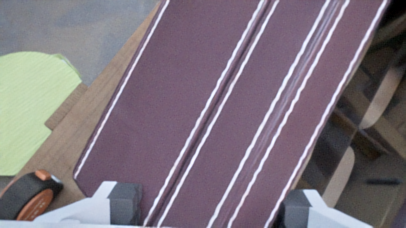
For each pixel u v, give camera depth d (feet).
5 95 3.091
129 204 0.410
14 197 1.409
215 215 0.374
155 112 0.516
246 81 0.414
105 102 1.829
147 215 0.448
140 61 0.598
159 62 0.557
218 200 0.380
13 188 1.423
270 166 0.383
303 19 0.390
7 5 4.786
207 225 0.378
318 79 0.385
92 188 0.558
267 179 0.387
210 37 0.491
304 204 0.409
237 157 0.383
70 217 0.363
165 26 0.584
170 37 0.561
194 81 0.480
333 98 0.412
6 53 4.539
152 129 0.506
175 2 0.590
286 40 0.395
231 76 0.447
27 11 4.771
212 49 0.479
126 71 0.620
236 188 0.369
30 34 4.653
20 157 2.918
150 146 0.495
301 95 0.377
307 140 0.409
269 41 0.412
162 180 0.452
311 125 0.404
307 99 0.385
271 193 0.399
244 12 0.461
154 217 0.444
